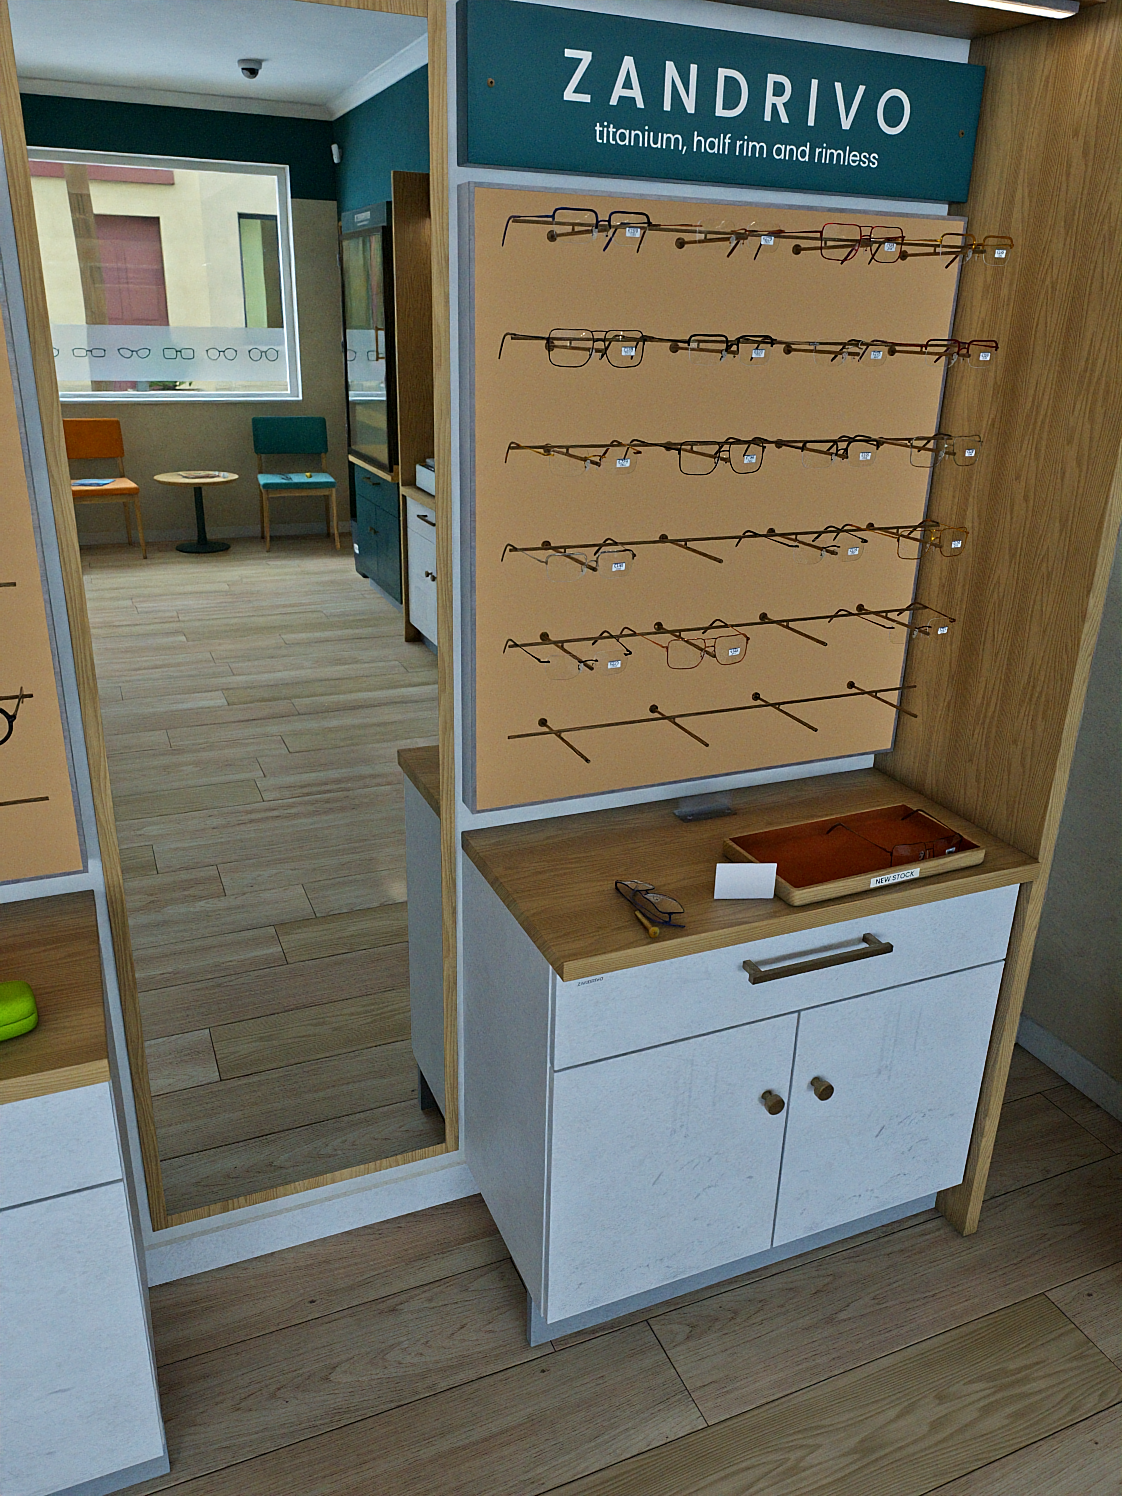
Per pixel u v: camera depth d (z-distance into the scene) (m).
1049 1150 2.221
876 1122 1.831
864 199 1.680
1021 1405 1.694
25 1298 1.317
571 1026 1.505
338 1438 1.617
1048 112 1.549
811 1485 1.570
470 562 1.579
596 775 1.783
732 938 1.525
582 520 1.622
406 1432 1.628
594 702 1.735
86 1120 1.269
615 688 1.741
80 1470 1.434
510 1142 1.738
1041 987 2.473
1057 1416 1.679
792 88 1.532
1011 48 1.594
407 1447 1.607
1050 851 1.738
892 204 1.702
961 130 1.653
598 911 1.550
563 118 1.427
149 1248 1.830
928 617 1.893
